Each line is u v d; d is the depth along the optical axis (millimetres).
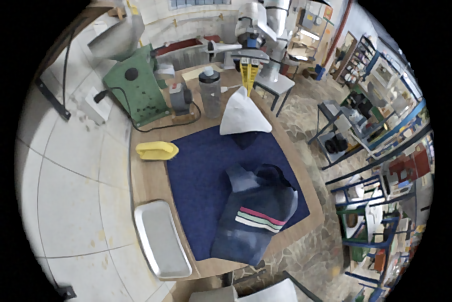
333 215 1069
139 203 355
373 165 507
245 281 863
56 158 82
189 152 417
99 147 256
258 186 314
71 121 128
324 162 1323
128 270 183
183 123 468
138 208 331
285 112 1601
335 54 1375
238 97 305
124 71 237
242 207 341
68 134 122
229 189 373
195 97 525
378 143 1125
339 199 1136
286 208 272
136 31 140
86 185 175
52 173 66
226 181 382
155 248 302
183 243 316
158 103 441
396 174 276
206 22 874
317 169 1288
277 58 543
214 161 405
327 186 1207
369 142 606
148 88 353
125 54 204
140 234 300
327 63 1749
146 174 392
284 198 275
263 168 393
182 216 342
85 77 142
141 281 196
